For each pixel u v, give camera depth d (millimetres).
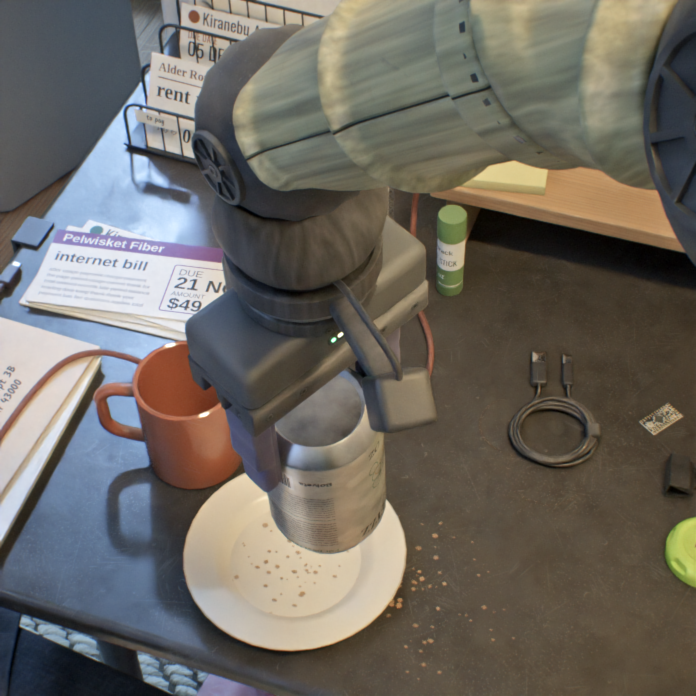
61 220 1374
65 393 1206
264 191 547
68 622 1093
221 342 635
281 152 510
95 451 1189
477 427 1194
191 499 1154
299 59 483
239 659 1059
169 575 1108
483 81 366
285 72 492
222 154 541
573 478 1157
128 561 1118
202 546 1106
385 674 1047
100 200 1391
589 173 1261
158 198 1390
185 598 1094
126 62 2479
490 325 1269
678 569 1090
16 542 1132
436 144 422
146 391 1144
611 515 1133
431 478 1161
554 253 1326
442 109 402
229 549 1114
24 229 1361
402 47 409
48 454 1173
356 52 438
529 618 1074
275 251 582
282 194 546
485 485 1155
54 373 1218
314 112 472
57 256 1329
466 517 1135
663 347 1246
